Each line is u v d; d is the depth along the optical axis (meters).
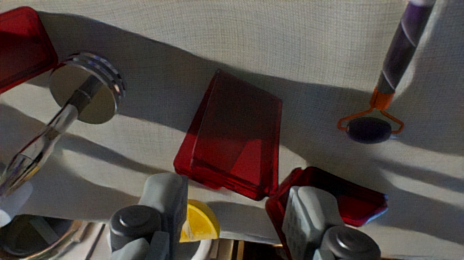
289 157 0.242
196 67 0.200
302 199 0.090
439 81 0.177
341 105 0.201
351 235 0.075
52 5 0.192
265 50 0.185
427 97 0.185
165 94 0.221
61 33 0.205
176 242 0.086
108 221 0.376
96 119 0.223
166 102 0.227
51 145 0.175
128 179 0.305
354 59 0.176
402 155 0.219
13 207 0.313
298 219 0.086
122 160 0.286
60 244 1.316
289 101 0.207
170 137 0.252
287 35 0.176
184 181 0.096
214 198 0.299
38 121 0.272
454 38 0.160
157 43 0.196
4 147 0.308
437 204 0.245
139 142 0.264
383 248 0.300
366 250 0.071
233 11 0.173
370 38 0.167
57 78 0.204
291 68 0.189
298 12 0.166
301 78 0.193
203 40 0.188
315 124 0.215
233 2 0.169
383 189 0.246
